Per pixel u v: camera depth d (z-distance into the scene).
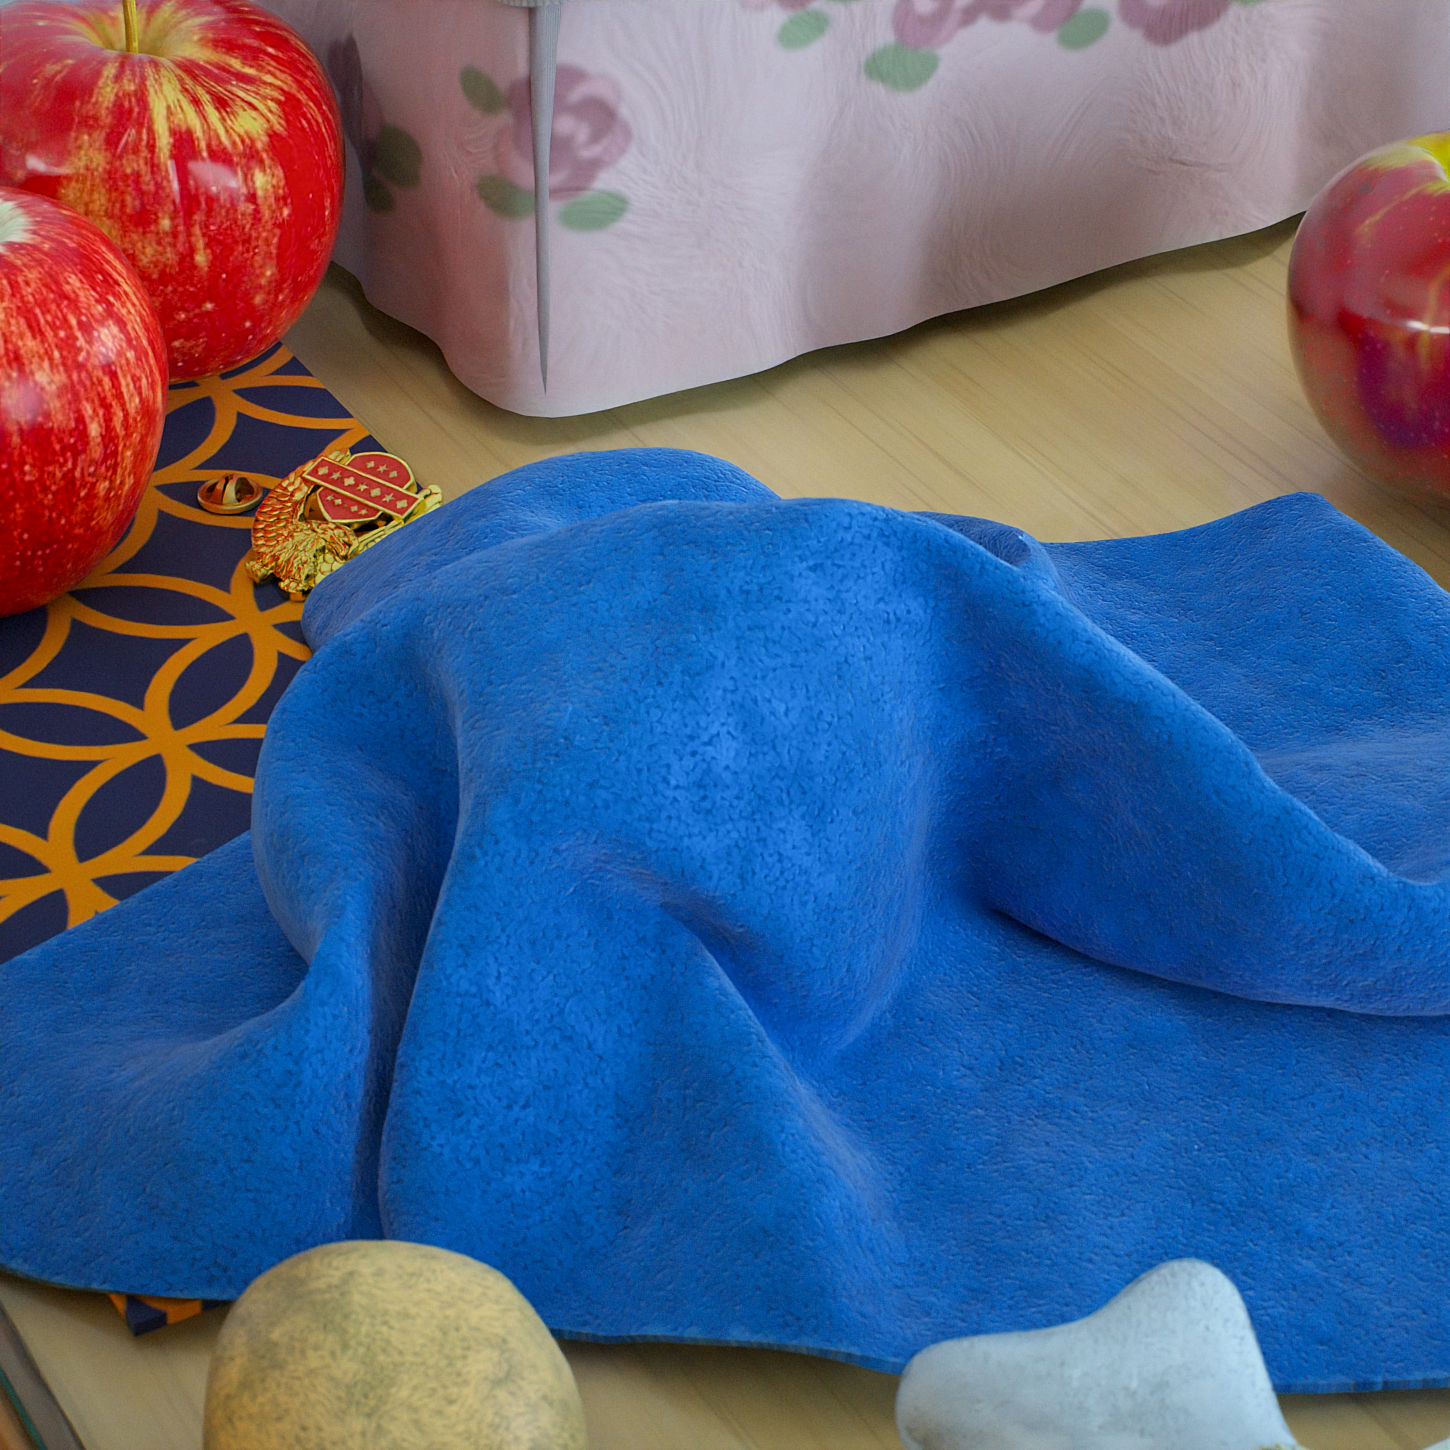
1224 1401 0.402
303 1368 0.400
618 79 0.637
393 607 0.508
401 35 0.664
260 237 0.642
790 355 0.689
